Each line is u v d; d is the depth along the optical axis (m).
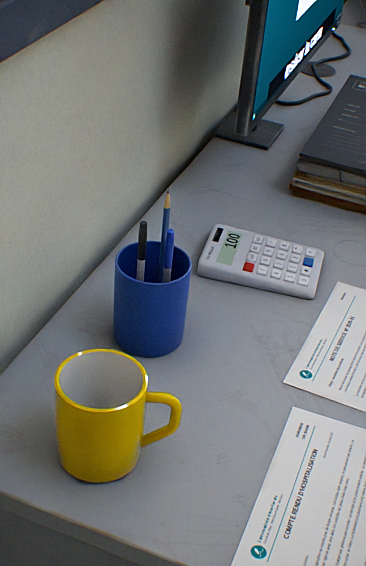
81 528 0.749
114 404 0.822
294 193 1.236
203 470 0.806
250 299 1.025
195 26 1.193
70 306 0.988
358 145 1.223
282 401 0.888
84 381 0.802
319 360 0.944
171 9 1.092
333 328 0.991
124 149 1.082
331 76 1.597
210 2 1.222
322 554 0.739
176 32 1.132
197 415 0.863
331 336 0.979
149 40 1.054
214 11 1.250
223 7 1.283
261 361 0.936
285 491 0.792
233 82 1.449
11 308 0.915
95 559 0.785
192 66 1.231
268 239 1.099
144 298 0.877
